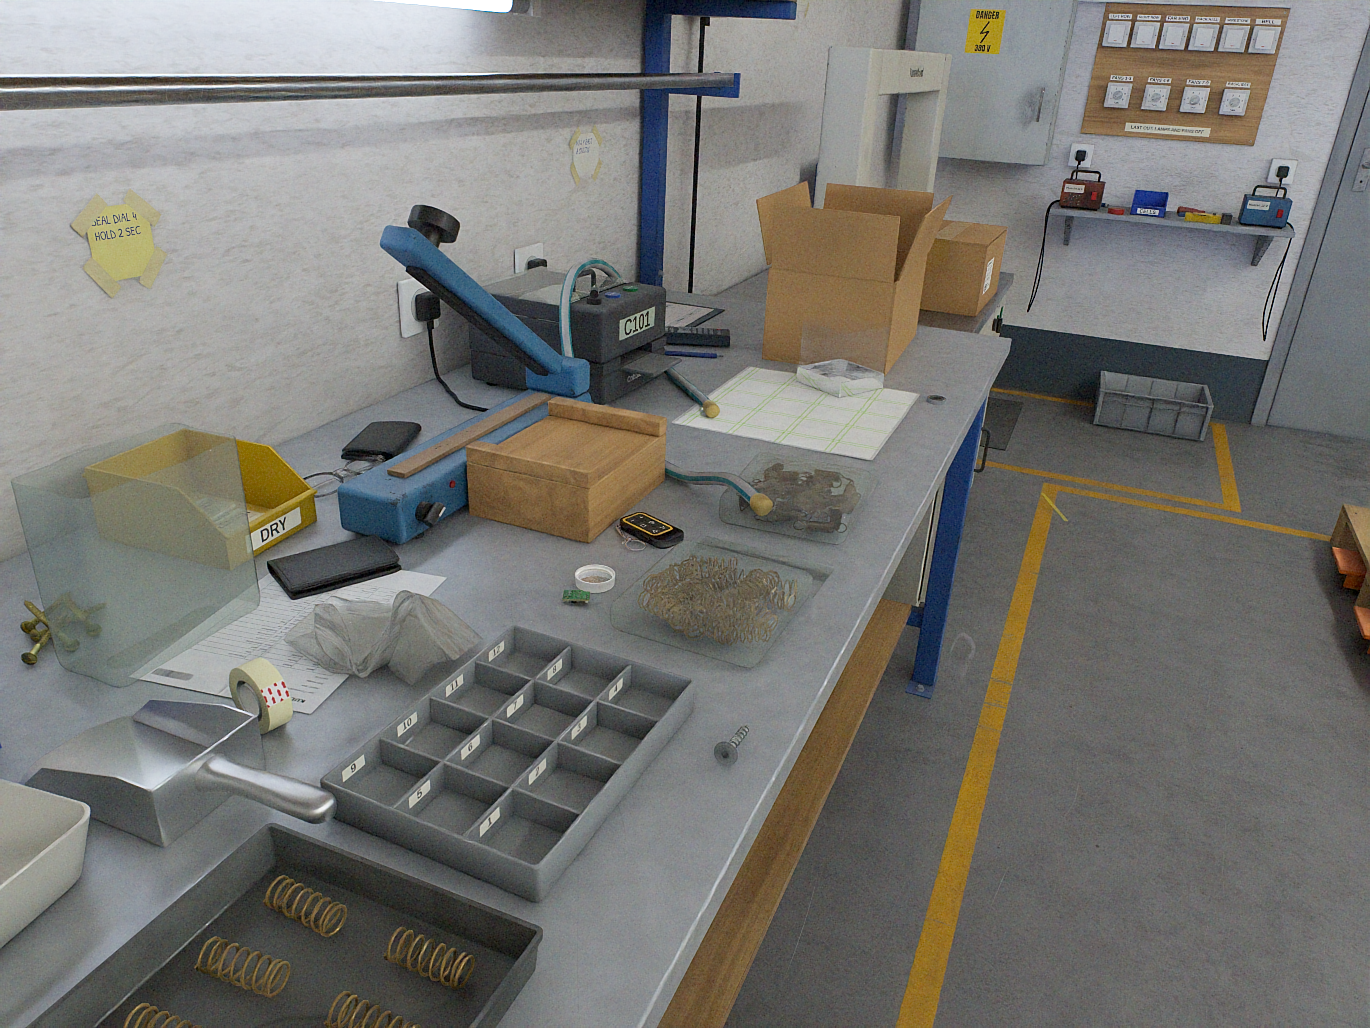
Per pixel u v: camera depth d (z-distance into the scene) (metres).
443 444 1.156
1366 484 3.572
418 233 1.002
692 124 2.327
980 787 1.979
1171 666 2.416
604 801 0.693
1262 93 3.685
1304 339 3.941
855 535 1.142
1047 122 3.820
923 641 2.246
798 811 1.599
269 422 1.300
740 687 0.859
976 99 3.885
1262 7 3.591
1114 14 3.770
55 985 0.563
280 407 1.313
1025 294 4.280
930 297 2.393
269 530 1.040
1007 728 2.159
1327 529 3.198
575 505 1.077
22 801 0.637
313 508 1.101
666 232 2.318
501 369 1.538
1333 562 2.981
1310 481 3.573
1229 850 1.852
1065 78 3.921
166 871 0.643
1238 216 3.747
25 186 0.951
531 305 1.470
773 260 1.696
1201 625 2.603
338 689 0.829
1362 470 3.699
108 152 1.021
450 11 1.462
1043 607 2.649
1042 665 2.393
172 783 0.655
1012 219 4.188
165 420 1.151
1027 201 4.140
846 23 3.284
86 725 0.771
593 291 1.440
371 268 1.419
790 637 0.936
